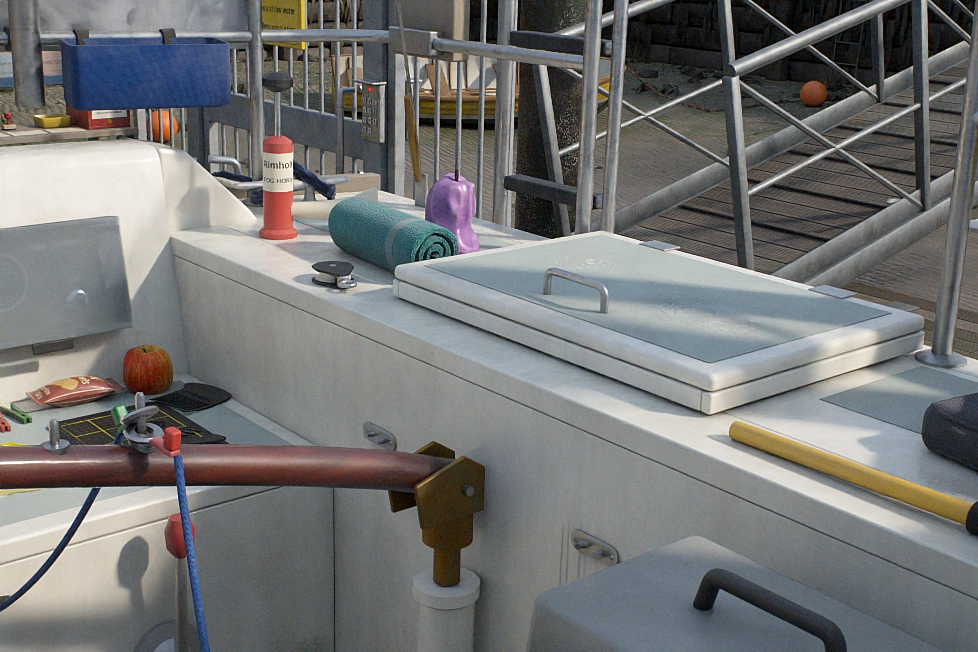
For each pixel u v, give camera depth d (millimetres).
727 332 1509
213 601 1752
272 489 1774
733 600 1098
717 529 1289
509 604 1569
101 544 1624
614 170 2071
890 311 1615
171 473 1279
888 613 1149
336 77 4330
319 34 2307
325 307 1776
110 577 1644
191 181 2130
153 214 2081
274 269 1915
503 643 1591
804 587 1123
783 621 1067
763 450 1293
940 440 1282
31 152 2012
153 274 2087
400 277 1762
